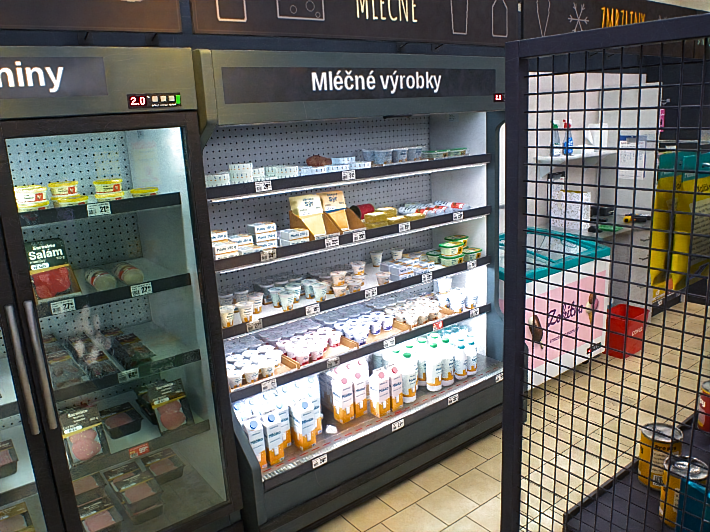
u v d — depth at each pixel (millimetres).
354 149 3127
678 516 957
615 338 4114
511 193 880
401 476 2824
